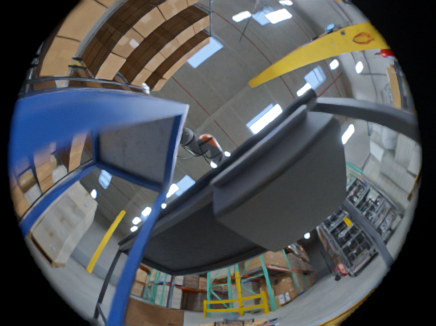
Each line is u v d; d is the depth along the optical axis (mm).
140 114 125
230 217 299
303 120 291
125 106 91
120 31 351
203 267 805
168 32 746
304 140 240
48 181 403
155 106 157
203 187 462
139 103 114
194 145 953
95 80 493
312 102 309
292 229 349
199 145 1007
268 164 287
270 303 1417
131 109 103
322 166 248
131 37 445
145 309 256
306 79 6228
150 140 416
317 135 221
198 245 641
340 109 203
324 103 255
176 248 667
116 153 431
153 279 4793
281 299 1636
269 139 305
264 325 419
